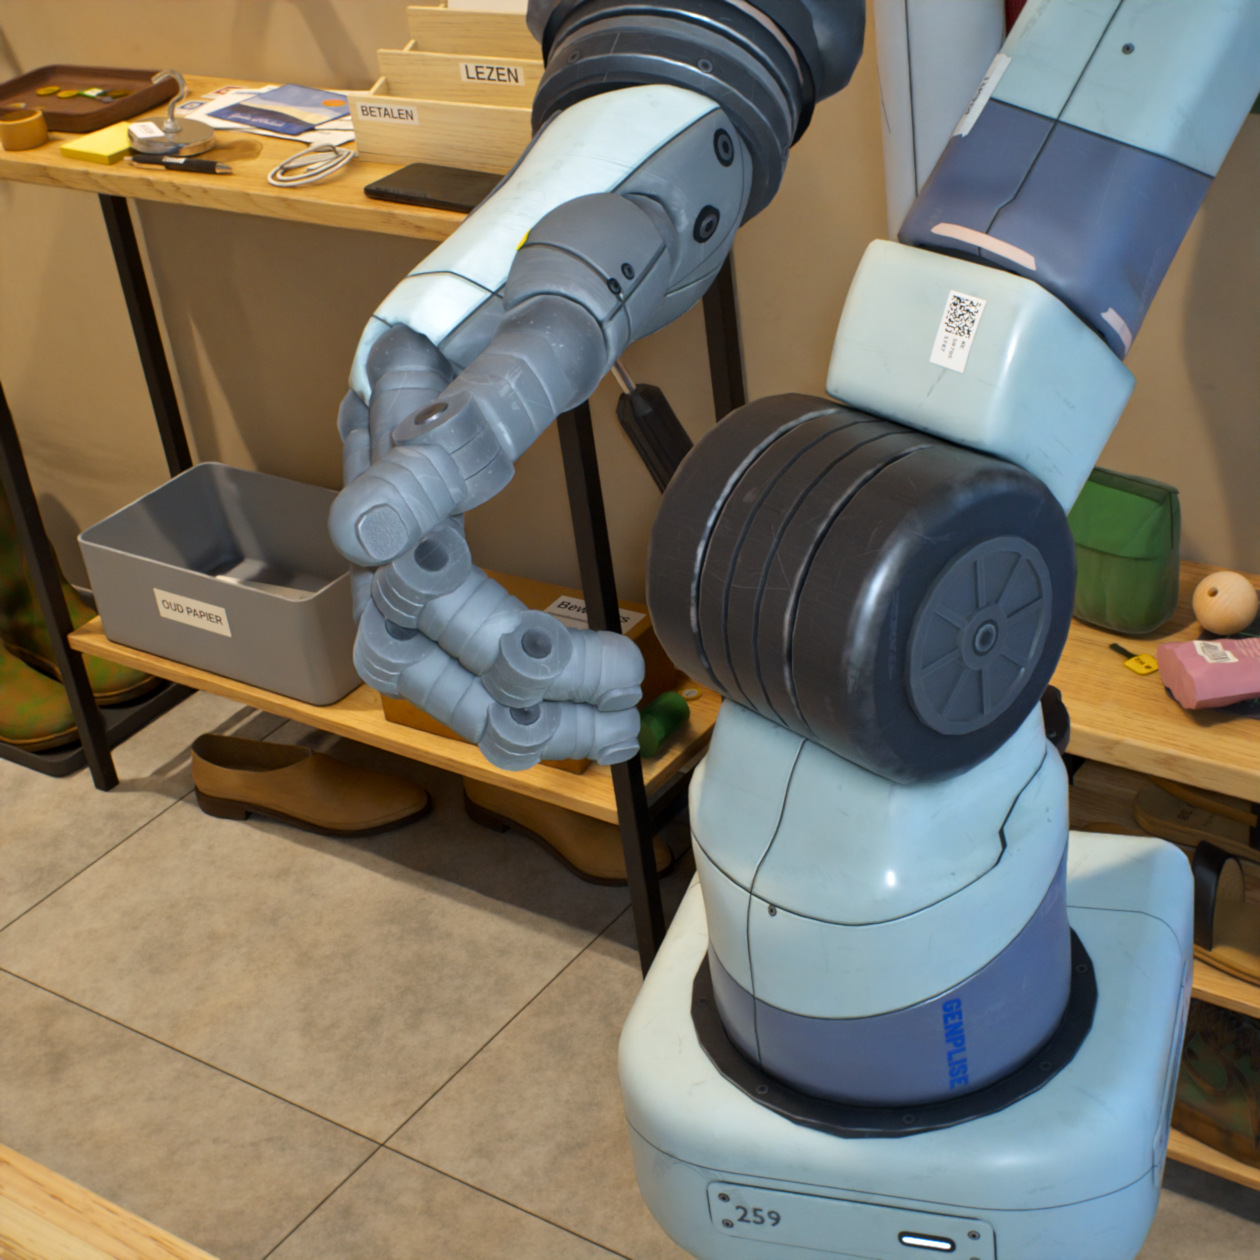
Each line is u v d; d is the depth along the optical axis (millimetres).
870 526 705
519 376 395
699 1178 834
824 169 1834
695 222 453
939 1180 793
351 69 2107
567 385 405
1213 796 1842
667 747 2088
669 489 768
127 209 2389
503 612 396
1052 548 746
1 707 2645
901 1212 804
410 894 2300
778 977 795
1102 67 745
